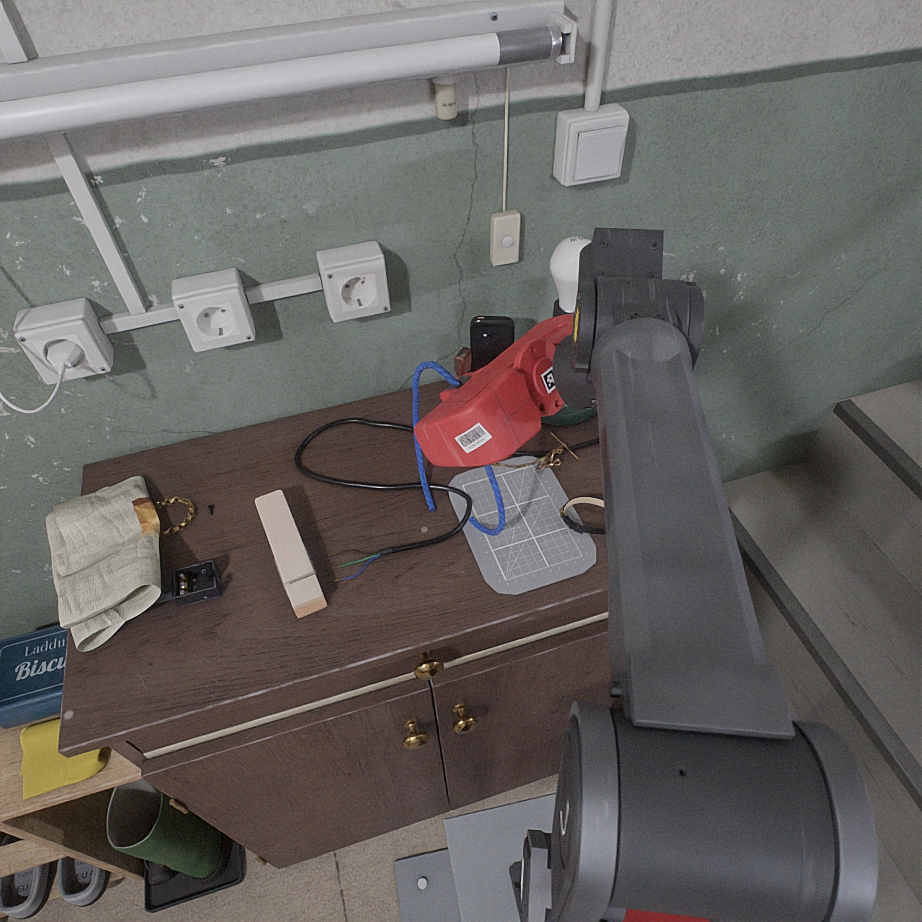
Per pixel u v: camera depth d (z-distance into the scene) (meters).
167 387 0.790
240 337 0.718
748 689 0.201
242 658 0.643
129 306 0.686
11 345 0.690
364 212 0.703
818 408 1.285
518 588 0.682
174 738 0.702
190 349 0.762
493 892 0.533
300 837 1.065
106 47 0.528
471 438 0.470
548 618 0.763
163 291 0.699
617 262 0.430
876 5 0.700
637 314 0.350
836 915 0.173
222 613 0.677
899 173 0.891
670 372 0.325
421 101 0.635
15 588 0.968
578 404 0.478
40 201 0.597
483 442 0.470
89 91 0.496
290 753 0.780
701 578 0.233
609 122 0.672
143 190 0.618
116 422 0.805
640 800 0.181
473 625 0.659
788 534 1.294
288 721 0.740
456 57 0.549
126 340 0.728
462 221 0.747
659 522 0.253
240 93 0.521
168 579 0.676
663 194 0.801
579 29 0.629
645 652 0.213
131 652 0.650
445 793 1.131
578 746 0.196
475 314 0.852
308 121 0.618
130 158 0.594
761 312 1.020
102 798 1.160
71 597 0.639
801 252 0.948
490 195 0.733
